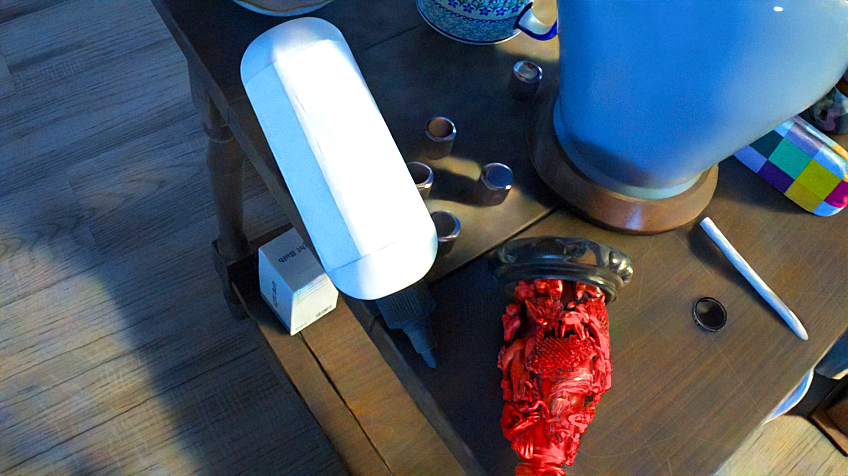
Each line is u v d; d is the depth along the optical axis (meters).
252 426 0.883
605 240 0.418
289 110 0.375
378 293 0.355
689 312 0.384
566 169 0.432
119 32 1.385
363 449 0.729
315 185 0.364
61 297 0.992
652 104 0.335
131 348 0.948
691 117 0.327
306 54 0.381
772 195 0.444
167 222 1.099
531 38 0.541
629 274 0.345
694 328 0.376
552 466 0.298
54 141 1.191
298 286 0.747
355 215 0.355
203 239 1.083
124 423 0.871
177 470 0.833
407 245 0.352
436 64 0.517
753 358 0.362
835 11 0.276
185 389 0.912
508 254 0.351
